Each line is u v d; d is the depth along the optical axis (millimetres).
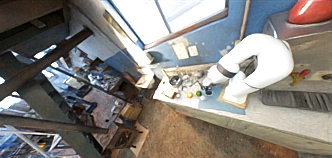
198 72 927
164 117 1864
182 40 792
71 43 1100
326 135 378
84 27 1228
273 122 480
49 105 1123
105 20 956
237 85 392
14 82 821
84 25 1185
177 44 849
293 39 316
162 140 1578
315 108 435
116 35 1111
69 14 1088
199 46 778
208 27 617
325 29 275
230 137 1124
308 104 445
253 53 315
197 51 834
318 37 288
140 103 2652
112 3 835
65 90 7167
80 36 1161
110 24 980
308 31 297
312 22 299
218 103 693
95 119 3653
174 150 1375
